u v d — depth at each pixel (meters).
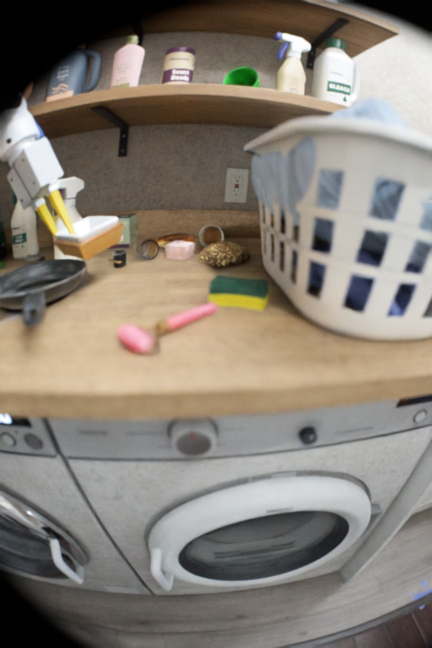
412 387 0.354
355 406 0.450
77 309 0.411
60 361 0.294
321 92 0.593
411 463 0.603
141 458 0.414
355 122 0.230
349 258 0.342
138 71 0.460
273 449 0.456
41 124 0.456
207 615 0.757
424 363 0.368
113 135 0.715
